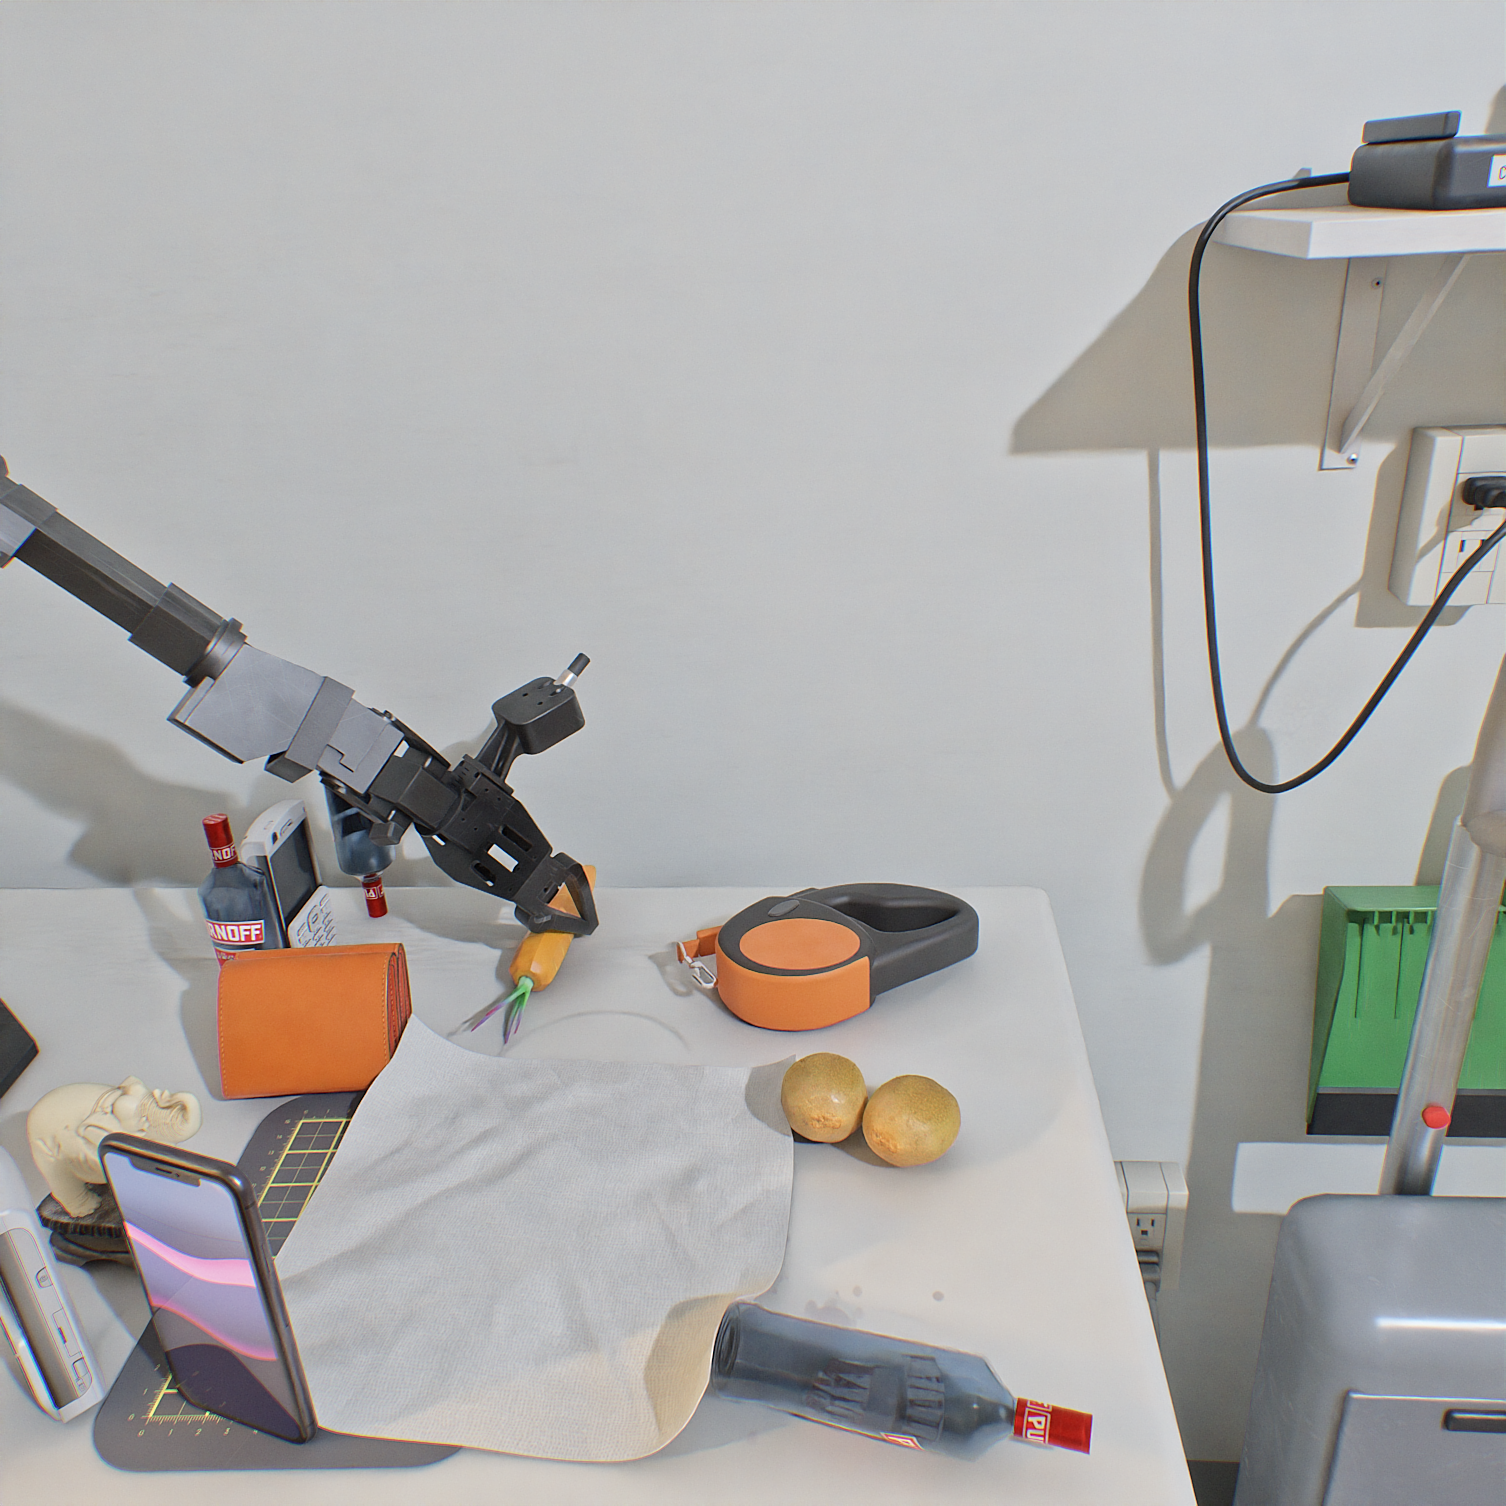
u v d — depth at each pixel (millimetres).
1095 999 1063
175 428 926
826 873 1034
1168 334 838
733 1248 617
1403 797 961
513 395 894
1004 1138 681
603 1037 782
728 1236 625
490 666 983
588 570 943
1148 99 782
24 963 899
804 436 887
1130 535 896
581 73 804
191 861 1086
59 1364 534
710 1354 518
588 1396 546
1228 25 762
